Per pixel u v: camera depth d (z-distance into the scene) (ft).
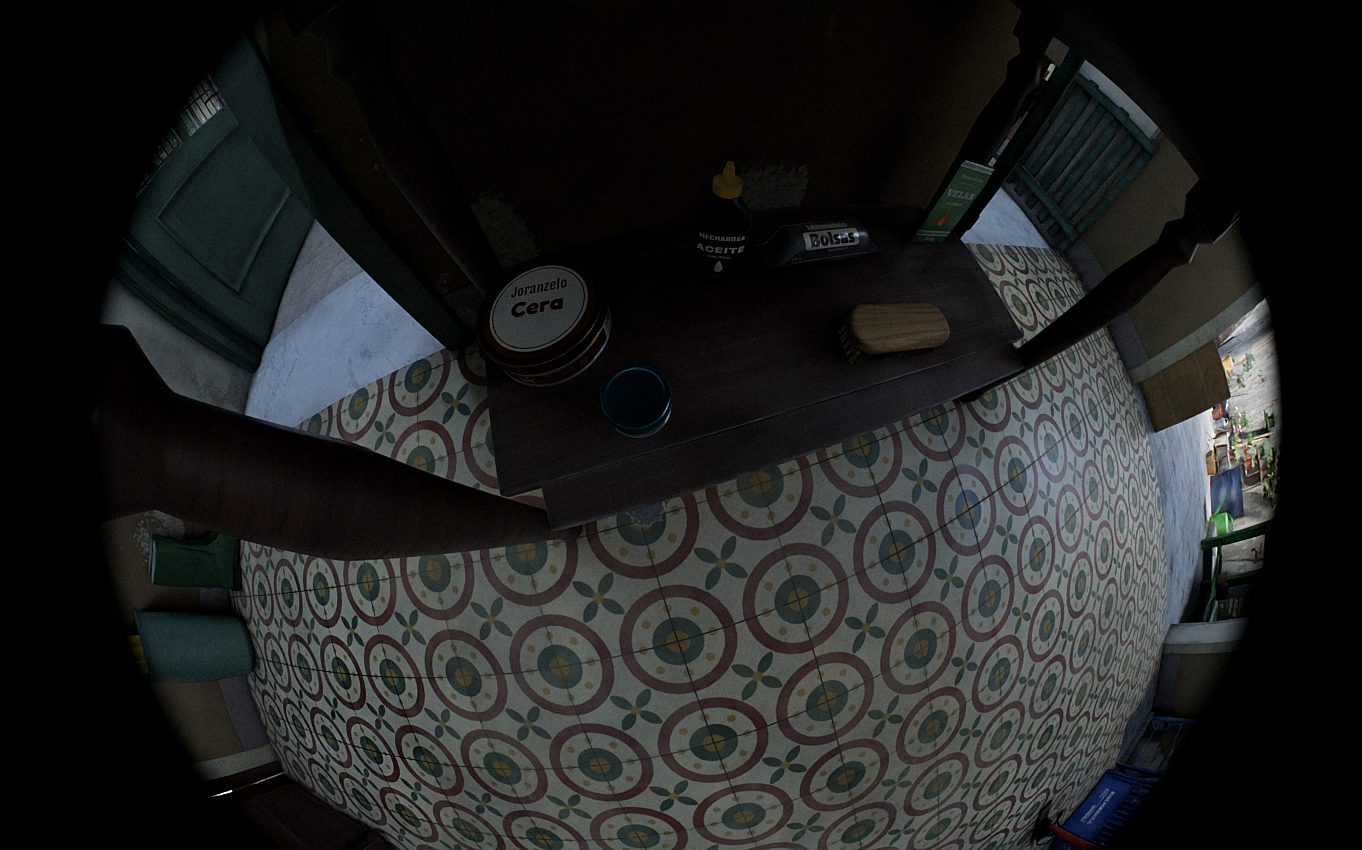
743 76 0.962
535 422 1.183
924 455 1.834
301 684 1.185
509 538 0.891
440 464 1.787
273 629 1.287
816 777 1.274
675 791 1.266
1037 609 1.493
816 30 0.736
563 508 1.099
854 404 1.217
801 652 1.526
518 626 1.544
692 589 1.629
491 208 1.254
